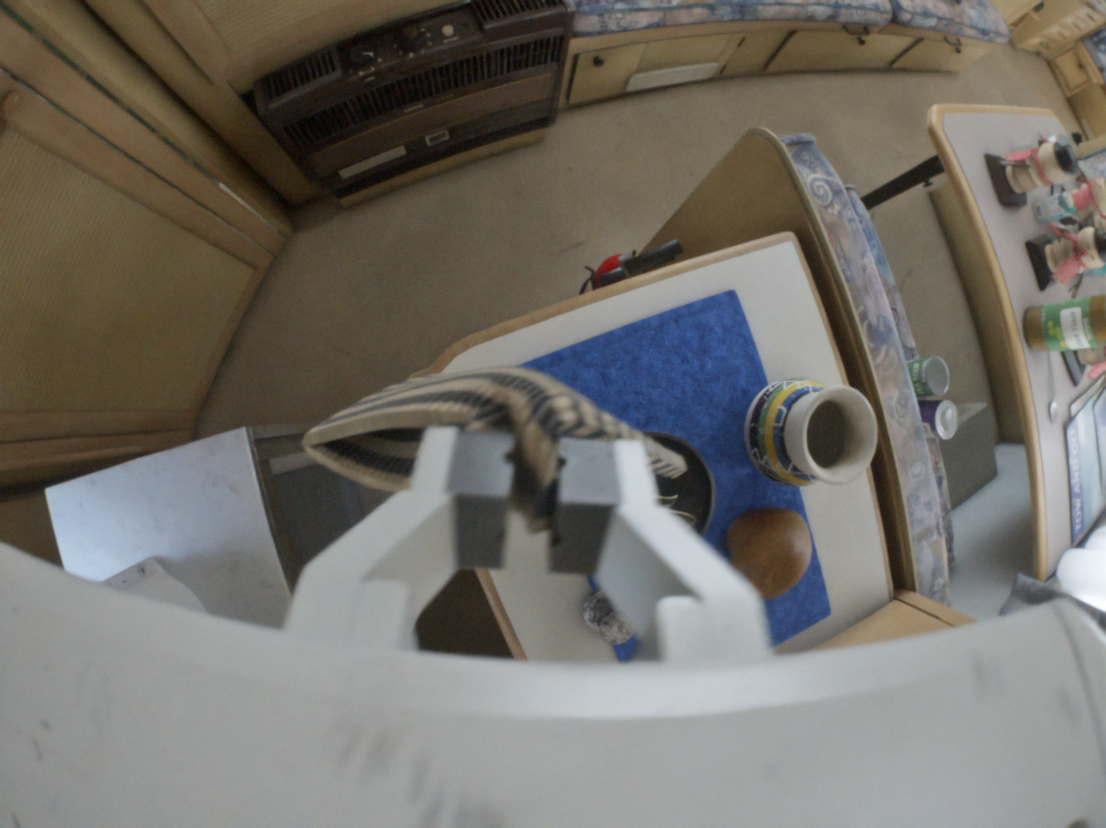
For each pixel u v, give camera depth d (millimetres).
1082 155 975
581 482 82
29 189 411
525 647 507
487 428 94
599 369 502
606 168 1313
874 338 555
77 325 655
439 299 1292
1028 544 858
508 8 781
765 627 520
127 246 697
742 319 511
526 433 86
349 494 1082
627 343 503
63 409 691
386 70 749
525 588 506
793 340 520
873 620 502
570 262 1312
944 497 948
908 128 1384
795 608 522
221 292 1092
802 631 529
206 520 532
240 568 536
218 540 534
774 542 446
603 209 1315
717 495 512
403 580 73
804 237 541
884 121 1376
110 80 435
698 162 1330
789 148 550
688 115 1326
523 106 1045
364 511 1143
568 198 1308
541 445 84
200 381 1184
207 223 890
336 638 55
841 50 1178
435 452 84
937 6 914
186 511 530
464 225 1292
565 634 510
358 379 1282
